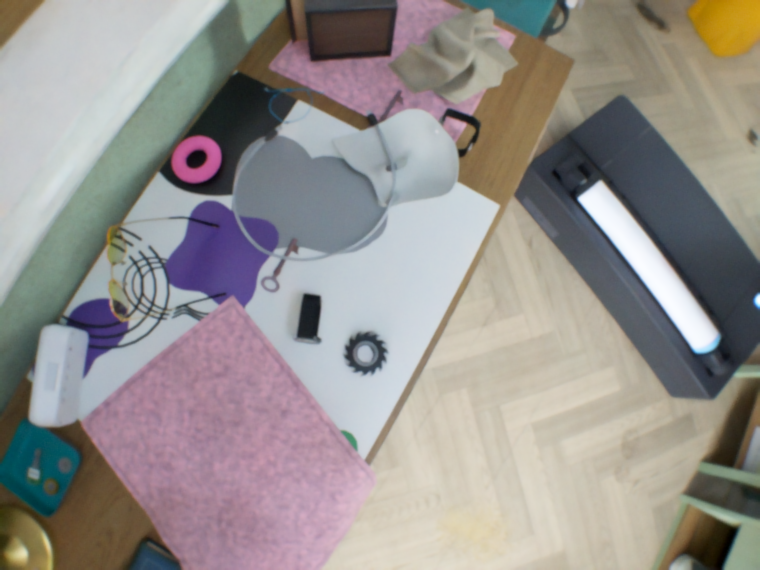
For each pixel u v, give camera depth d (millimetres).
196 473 515
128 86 459
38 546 473
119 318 559
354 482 519
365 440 534
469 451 1290
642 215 1252
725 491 1263
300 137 621
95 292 565
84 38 381
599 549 1225
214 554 488
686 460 1288
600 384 1341
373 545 1224
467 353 1355
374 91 639
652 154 1301
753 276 1221
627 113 1332
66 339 489
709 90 1621
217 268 577
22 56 329
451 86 637
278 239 588
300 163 612
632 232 1172
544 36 958
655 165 1292
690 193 1276
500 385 1335
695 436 1306
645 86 1604
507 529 1239
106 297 564
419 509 1250
